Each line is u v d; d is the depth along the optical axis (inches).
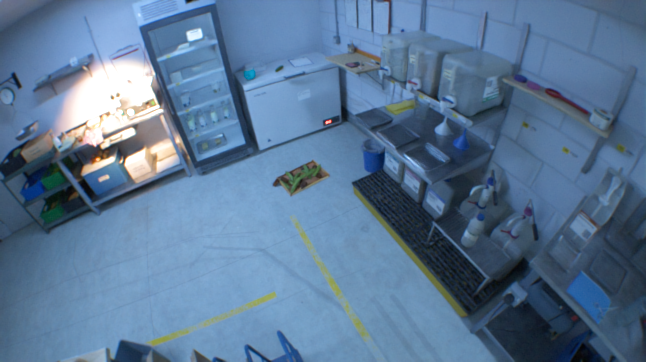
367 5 83.82
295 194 100.06
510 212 65.03
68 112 85.11
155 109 90.98
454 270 66.87
